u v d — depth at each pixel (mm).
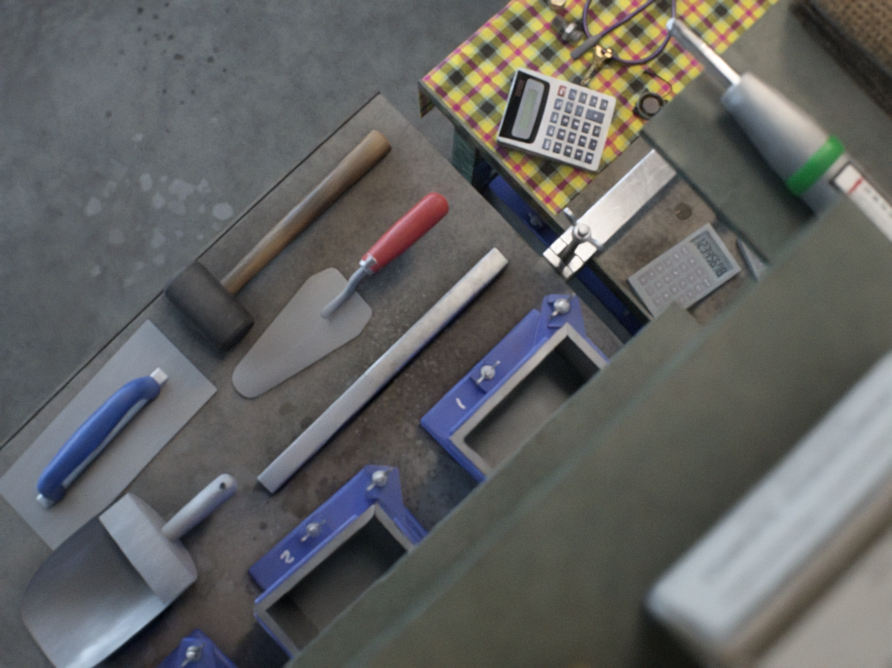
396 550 1258
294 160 2184
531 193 1422
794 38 867
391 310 1298
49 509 1273
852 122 860
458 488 1277
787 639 291
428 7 2216
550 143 1426
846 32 830
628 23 1467
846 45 846
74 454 1208
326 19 2214
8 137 2191
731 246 1437
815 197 815
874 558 293
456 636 409
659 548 413
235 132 2190
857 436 353
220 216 2172
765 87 818
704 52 830
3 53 2210
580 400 758
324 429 1259
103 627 1248
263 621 1103
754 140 829
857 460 331
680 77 1460
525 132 1427
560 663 408
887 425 336
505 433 1271
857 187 798
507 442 1270
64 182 2181
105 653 1219
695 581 363
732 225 853
